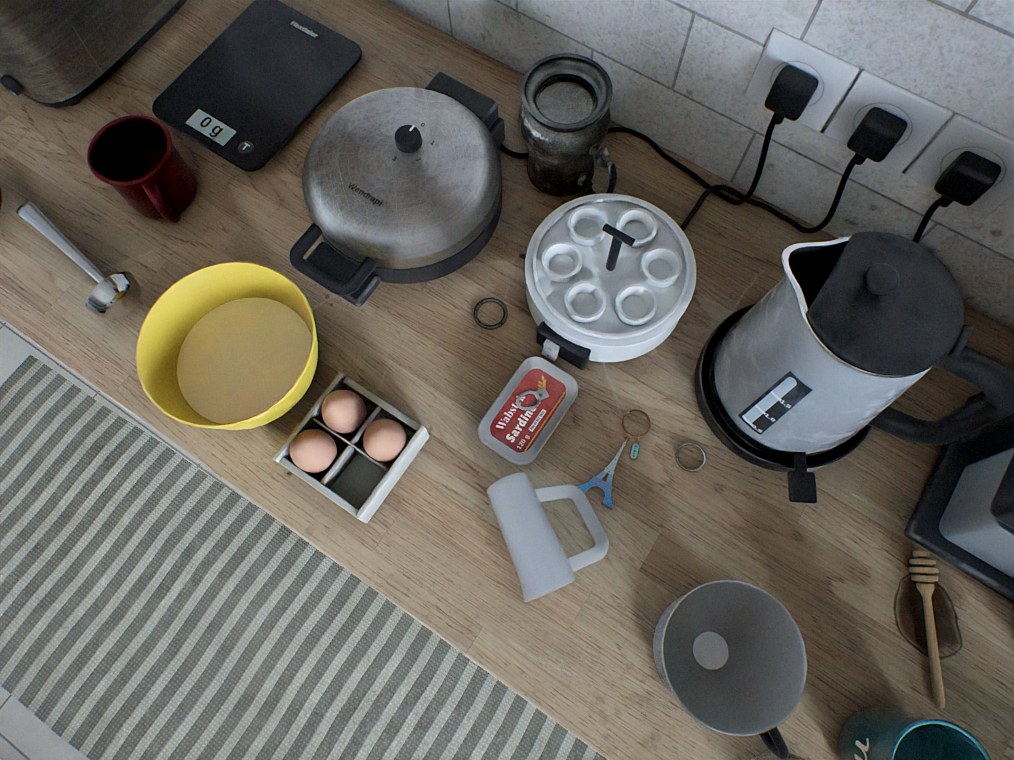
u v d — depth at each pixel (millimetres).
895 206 697
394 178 695
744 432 678
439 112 722
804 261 558
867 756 562
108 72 854
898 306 511
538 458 705
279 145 811
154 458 1639
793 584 663
